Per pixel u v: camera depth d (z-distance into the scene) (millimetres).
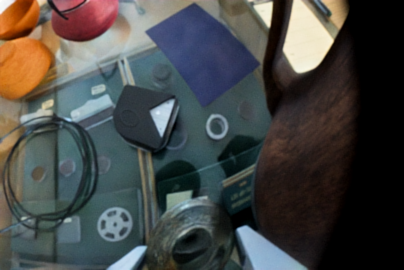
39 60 320
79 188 197
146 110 177
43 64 323
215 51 164
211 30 175
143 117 176
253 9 130
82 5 257
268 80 67
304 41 65
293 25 78
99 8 254
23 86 323
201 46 179
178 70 190
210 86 158
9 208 240
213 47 168
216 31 169
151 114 175
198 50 181
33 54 319
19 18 452
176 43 204
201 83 166
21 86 323
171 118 162
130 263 79
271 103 70
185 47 194
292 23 79
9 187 261
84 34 273
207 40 176
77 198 193
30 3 421
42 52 327
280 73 57
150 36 233
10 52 319
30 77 318
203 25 185
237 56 142
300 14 67
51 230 194
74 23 271
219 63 157
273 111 70
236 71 140
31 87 326
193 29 193
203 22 186
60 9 274
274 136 57
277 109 63
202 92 162
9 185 264
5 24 453
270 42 53
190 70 180
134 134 175
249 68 128
